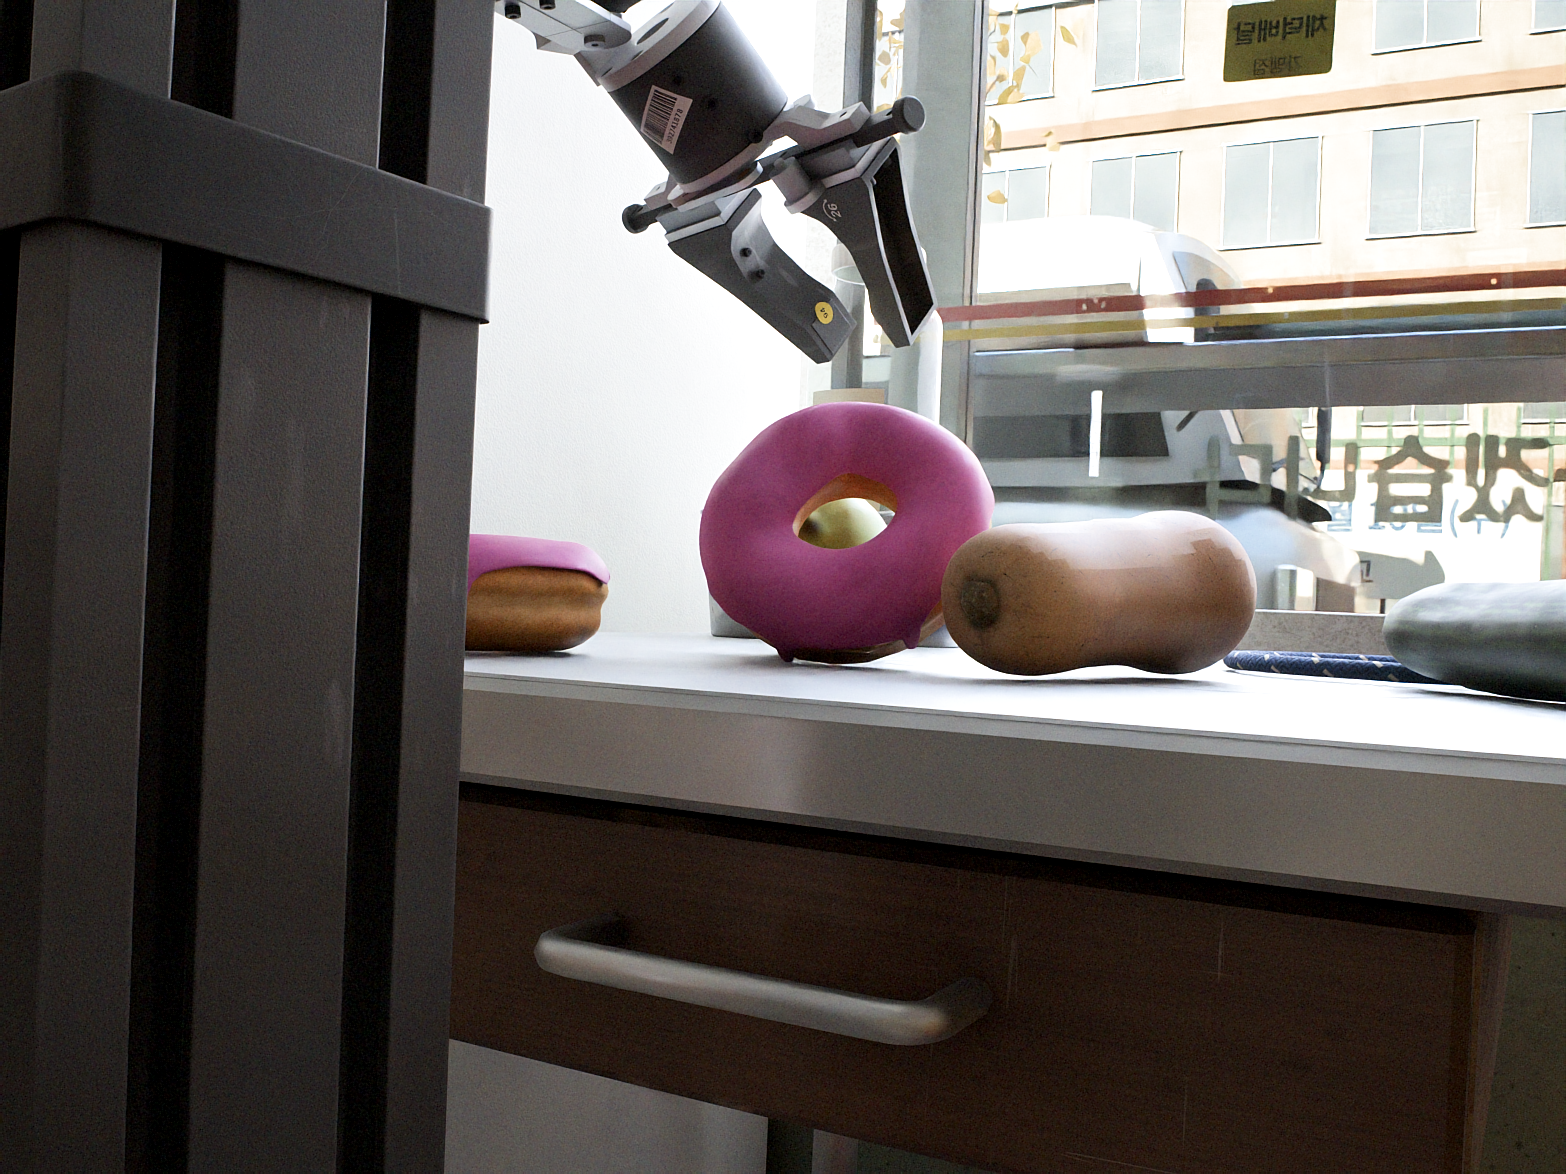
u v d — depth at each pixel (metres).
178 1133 0.173
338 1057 0.185
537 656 0.460
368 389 0.197
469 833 0.372
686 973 0.302
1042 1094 0.295
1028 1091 0.297
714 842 0.336
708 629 1.011
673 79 0.521
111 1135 0.159
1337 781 0.256
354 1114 0.197
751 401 1.052
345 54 0.181
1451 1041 0.258
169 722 0.173
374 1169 0.193
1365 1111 0.265
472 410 0.201
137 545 0.160
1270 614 0.961
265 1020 0.176
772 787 0.313
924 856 0.311
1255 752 0.264
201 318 0.173
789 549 0.484
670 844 0.342
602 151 0.881
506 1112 0.832
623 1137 0.940
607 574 0.486
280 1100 0.178
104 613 0.157
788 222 1.092
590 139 0.870
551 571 0.459
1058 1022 0.294
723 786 0.319
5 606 0.158
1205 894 0.282
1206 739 0.270
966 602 0.427
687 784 0.323
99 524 0.156
